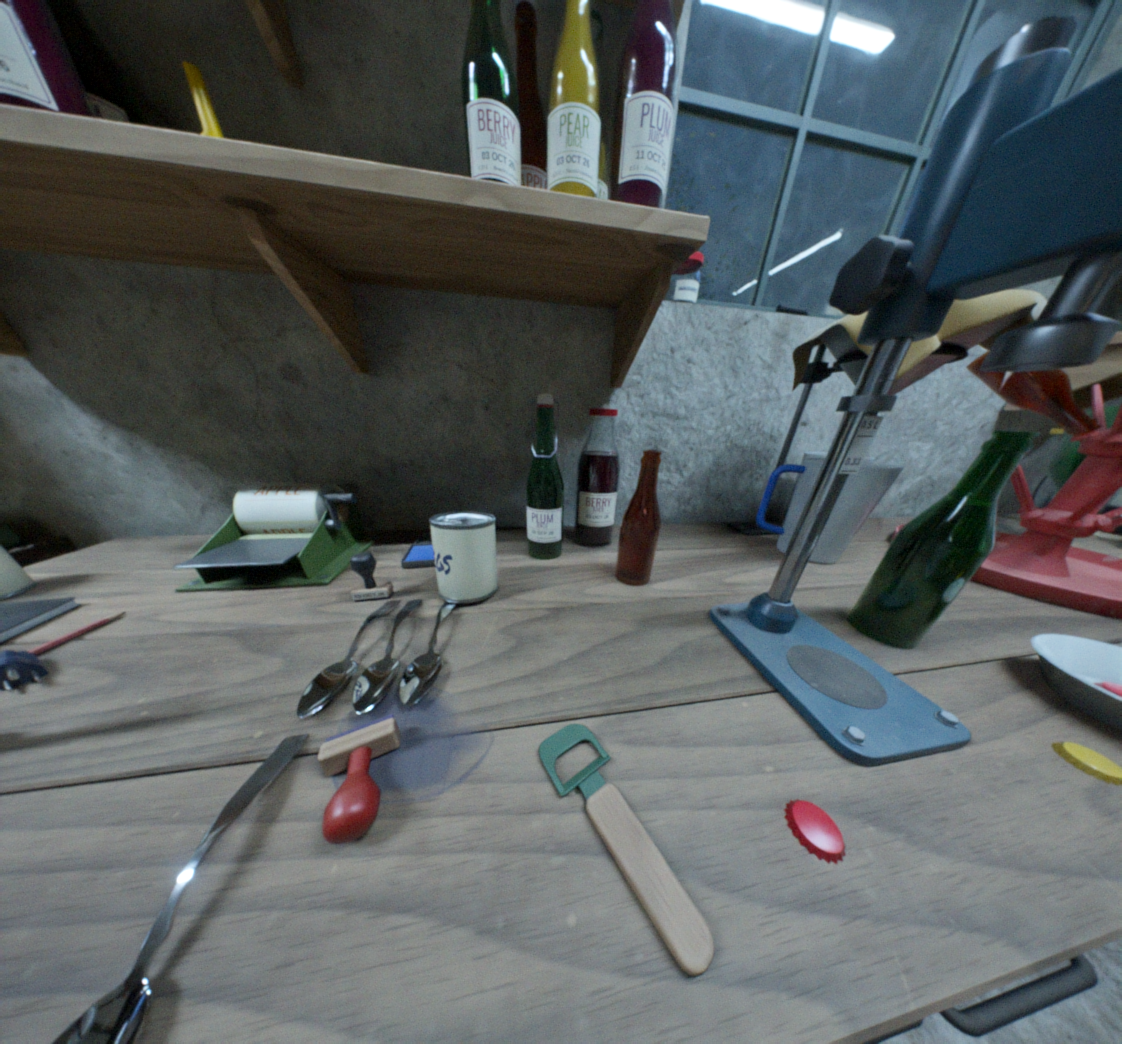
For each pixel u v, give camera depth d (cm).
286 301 45.2
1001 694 28.5
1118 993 59.7
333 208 28.5
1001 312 31.5
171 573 43.7
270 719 23.8
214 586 39.9
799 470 53.1
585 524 55.5
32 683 25.9
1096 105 13.7
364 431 54.8
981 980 13.5
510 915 14.9
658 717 25.2
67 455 49.2
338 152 39.5
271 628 33.6
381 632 33.7
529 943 14.1
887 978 13.5
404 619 33.4
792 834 18.2
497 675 28.7
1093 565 55.9
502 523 67.6
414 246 34.6
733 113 54.4
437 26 36.3
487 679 28.2
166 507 55.1
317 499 46.3
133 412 48.1
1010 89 16.3
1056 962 14.1
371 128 39.0
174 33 33.6
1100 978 61.4
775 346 59.9
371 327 48.3
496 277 41.7
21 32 22.7
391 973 13.2
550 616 37.5
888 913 15.3
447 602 38.5
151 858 16.2
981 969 13.8
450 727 23.8
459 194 27.3
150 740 21.9
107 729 22.5
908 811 19.5
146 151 23.4
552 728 24.0
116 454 50.3
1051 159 14.9
